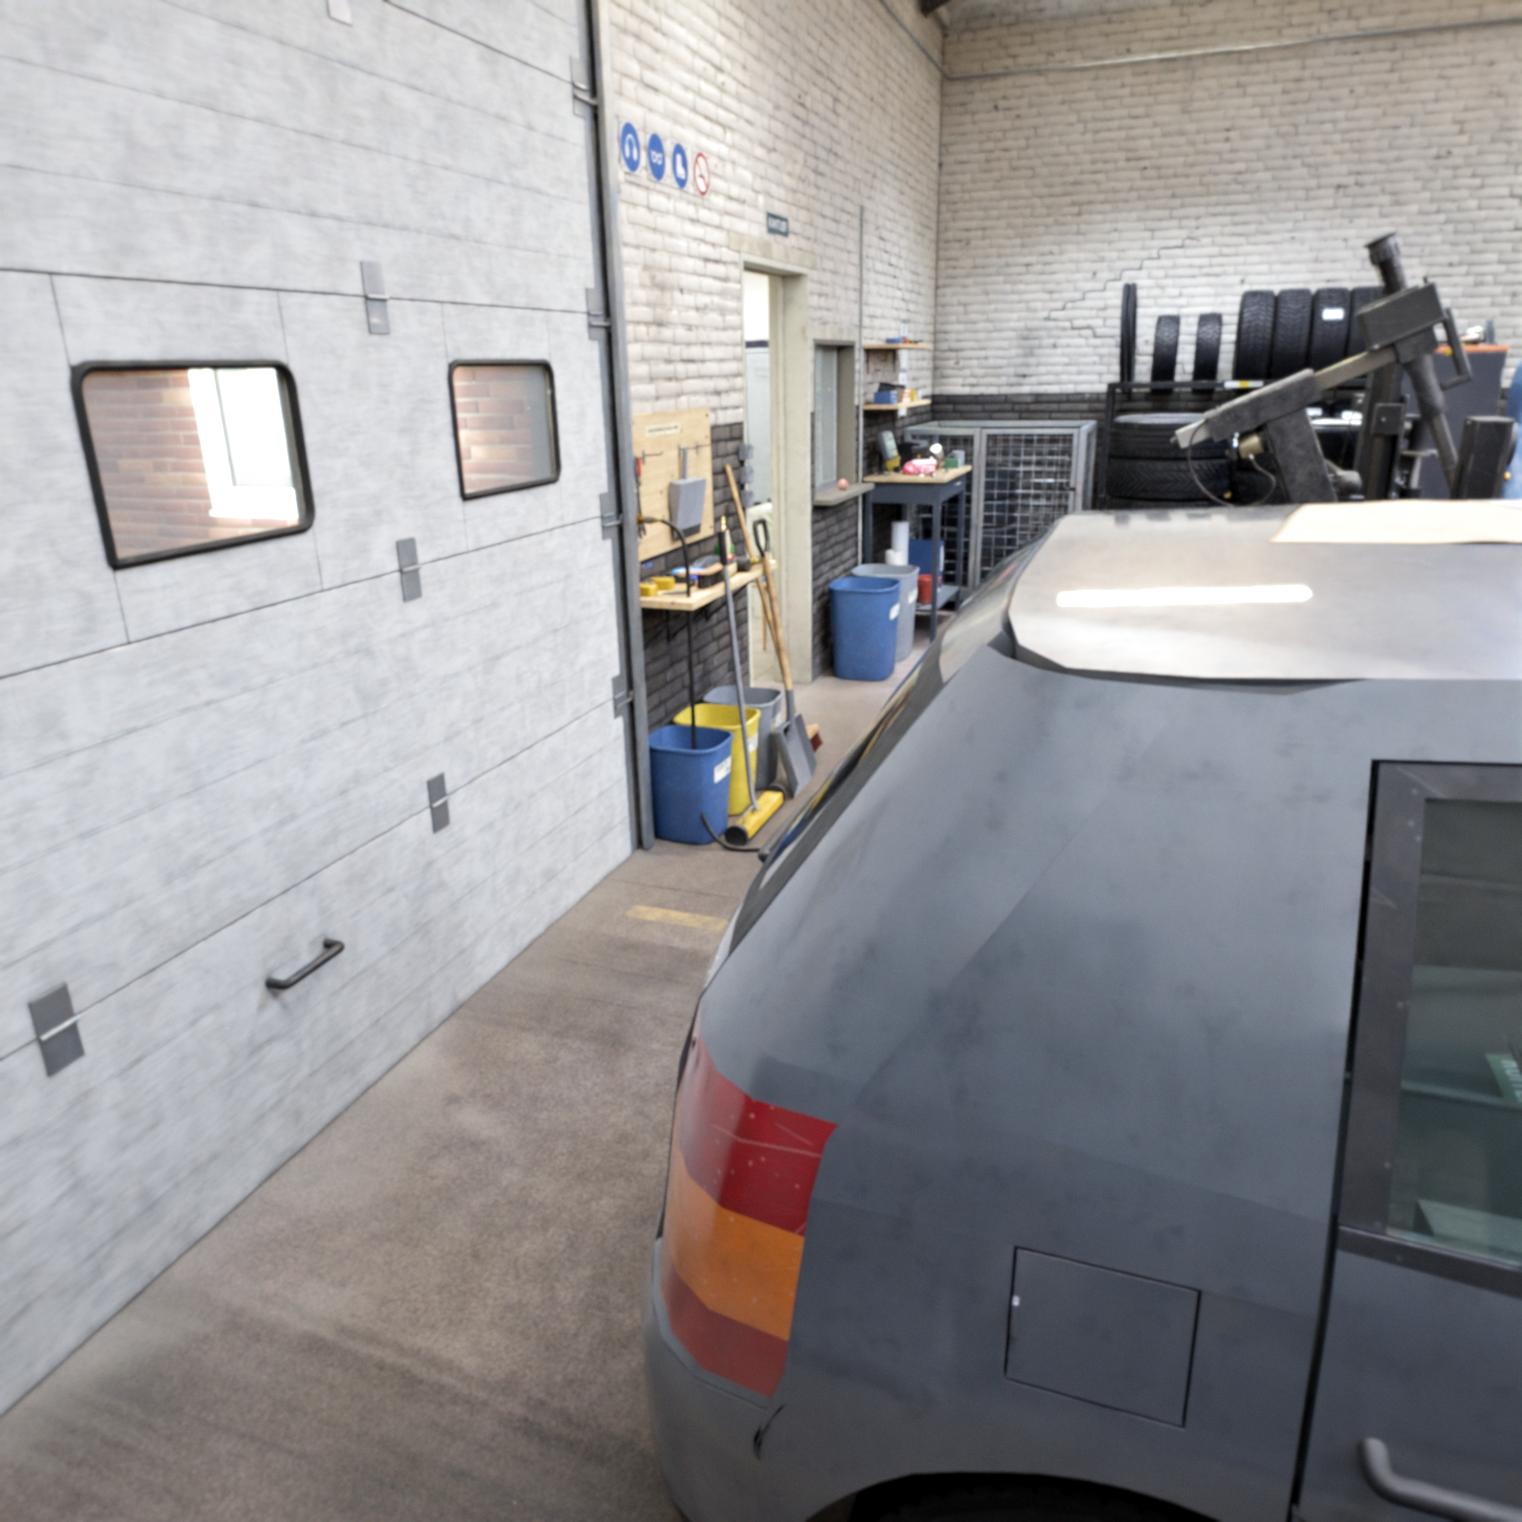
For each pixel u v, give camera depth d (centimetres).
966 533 788.4
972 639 122.3
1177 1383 97.4
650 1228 226.4
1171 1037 96.0
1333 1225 93.4
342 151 233.9
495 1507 171.3
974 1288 102.6
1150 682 101.3
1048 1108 99.1
